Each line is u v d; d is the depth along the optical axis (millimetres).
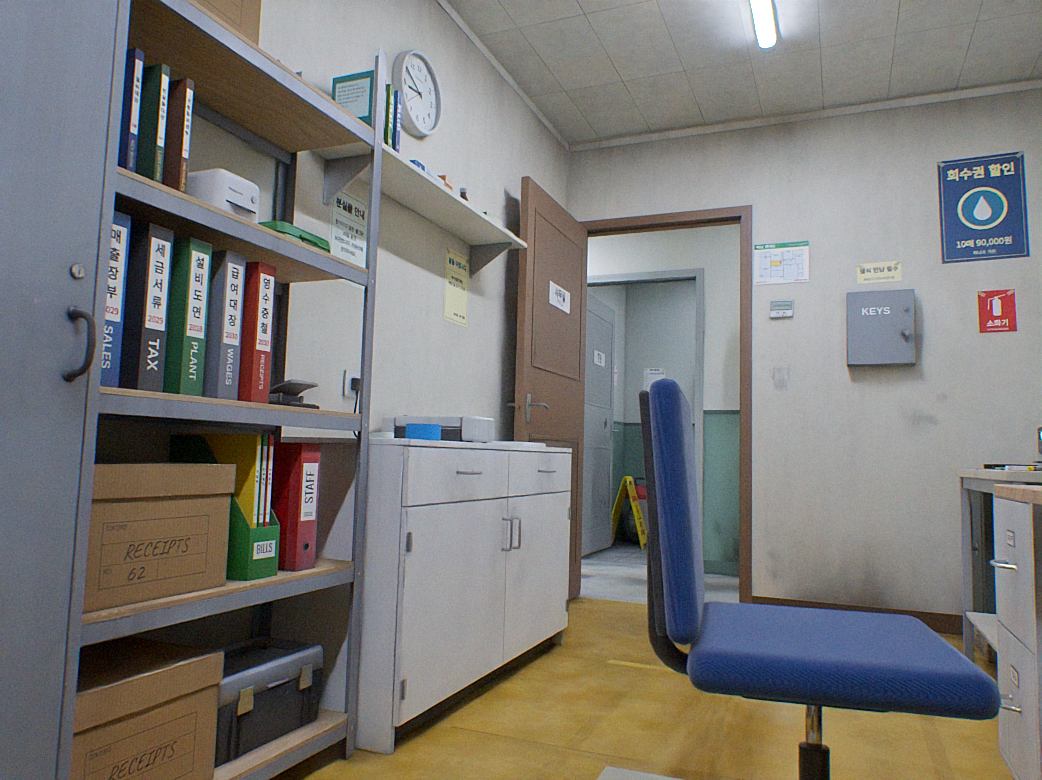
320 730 1804
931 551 3565
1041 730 1633
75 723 1246
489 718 2208
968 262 3619
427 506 2066
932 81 3626
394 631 1948
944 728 2230
